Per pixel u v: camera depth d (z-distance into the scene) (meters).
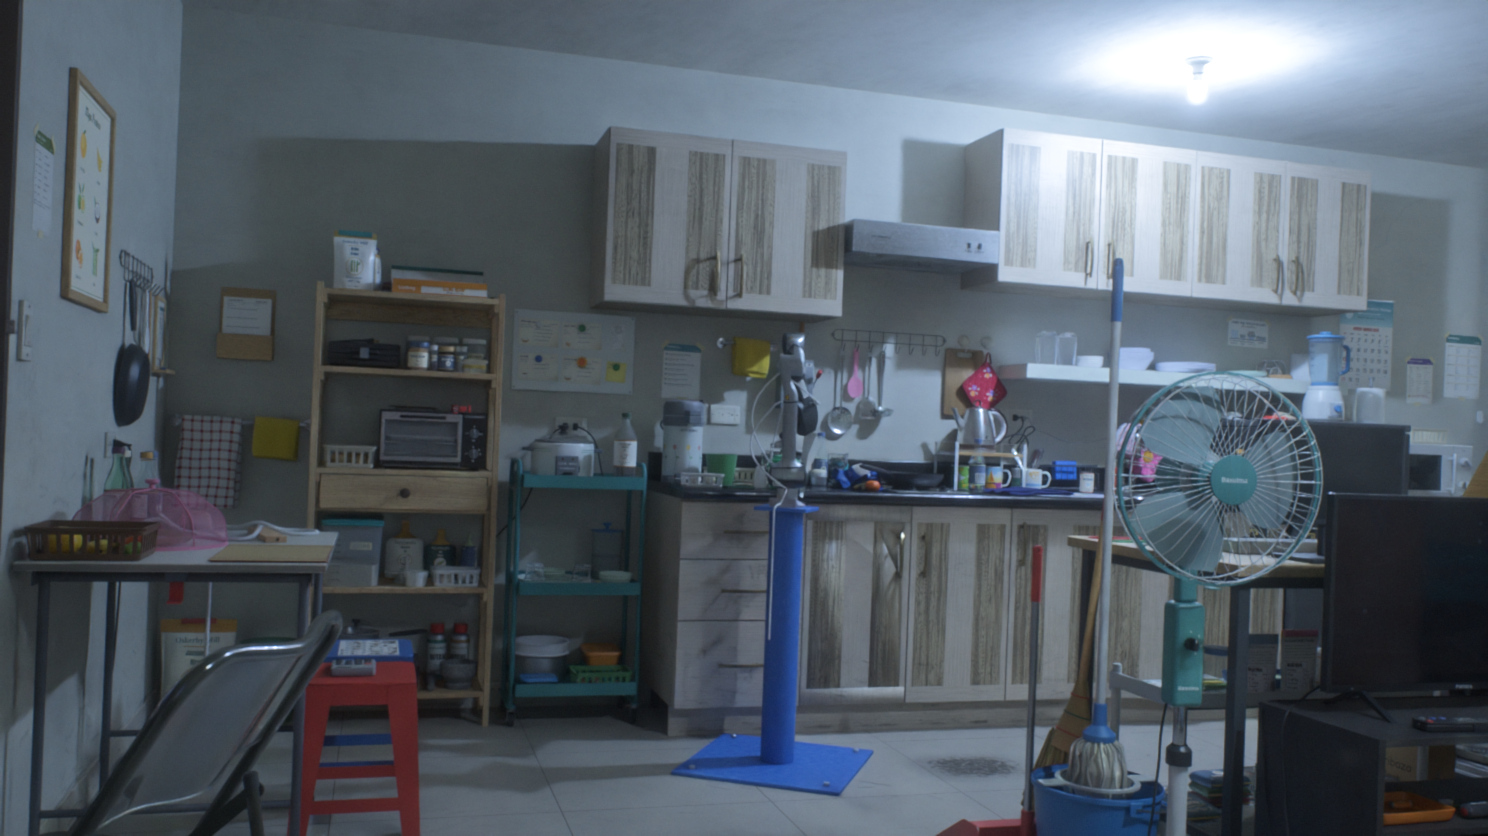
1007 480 5.085
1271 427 2.823
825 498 4.244
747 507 4.194
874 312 4.936
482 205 4.498
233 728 1.563
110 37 3.163
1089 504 4.536
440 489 4.173
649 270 4.349
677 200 4.376
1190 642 2.440
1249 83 4.618
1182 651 2.451
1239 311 5.424
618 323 4.633
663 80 4.685
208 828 1.823
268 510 4.299
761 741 3.871
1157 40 4.175
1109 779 2.786
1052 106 5.035
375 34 4.388
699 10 4.056
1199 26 4.022
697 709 4.214
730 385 4.769
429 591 4.164
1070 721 3.173
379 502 4.117
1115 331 2.835
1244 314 5.432
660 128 4.683
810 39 4.307
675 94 4.699
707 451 4.745
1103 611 2.832
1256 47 4.207
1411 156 5.628
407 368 4.337
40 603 2.517
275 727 1.824
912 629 4.370
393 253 4.411
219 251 4.248
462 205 4.478
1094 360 5.051
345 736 3.302
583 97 4.600
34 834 2.517
